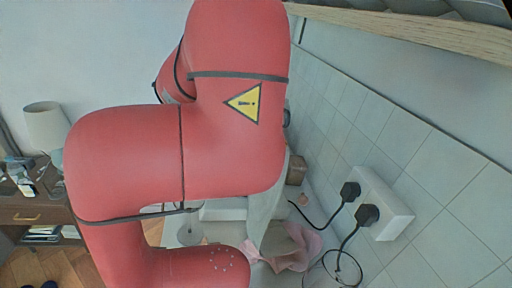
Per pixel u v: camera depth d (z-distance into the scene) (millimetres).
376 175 517
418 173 421
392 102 488
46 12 985
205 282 266
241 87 142
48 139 1088
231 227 676
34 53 1080
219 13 136
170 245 614
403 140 455
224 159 154
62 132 1120
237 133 151
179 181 154
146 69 1149
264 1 137
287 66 154
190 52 158
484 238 319
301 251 574
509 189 293
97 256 185
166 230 652
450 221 364
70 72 1139
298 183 836
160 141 147
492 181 312
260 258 586
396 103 488
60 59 1101
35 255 1445
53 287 1269
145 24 1029
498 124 316
